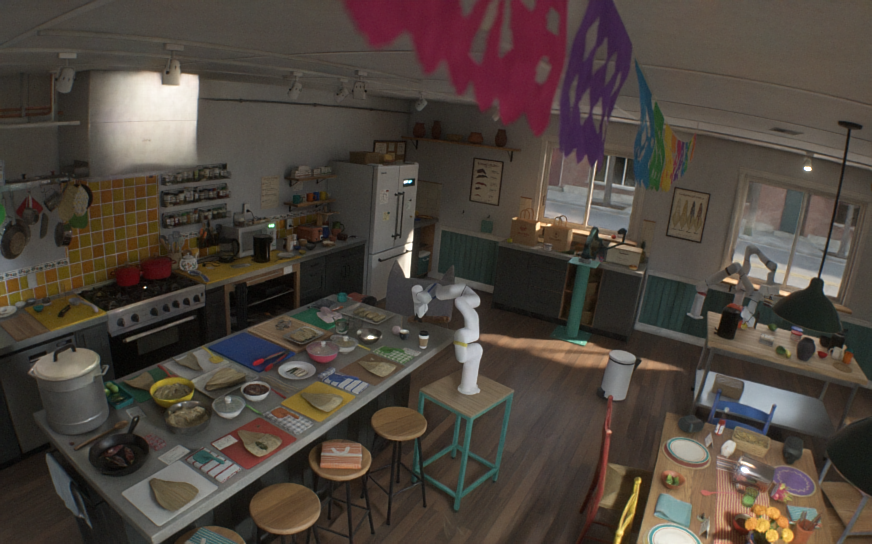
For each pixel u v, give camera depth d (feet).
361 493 10.115
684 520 6.651
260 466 6.382
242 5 3.845
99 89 9.228
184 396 7.344
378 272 20.225
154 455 6.194
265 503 6.920
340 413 7.881
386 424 9.338
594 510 8.576
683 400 15.175
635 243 19.861
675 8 2.747
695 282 19.275
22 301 10.126
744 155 17.266
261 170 16.735
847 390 16.076
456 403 9.613
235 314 15.596
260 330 10.358
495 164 22.492
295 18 4.453
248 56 7.720
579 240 21.382
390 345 10.480
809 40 2.598
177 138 11.404
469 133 22.754
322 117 18.770
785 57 3.225
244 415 7.471
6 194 9.376
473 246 23.934
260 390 7.919
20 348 8.578
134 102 10.090
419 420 9.566
